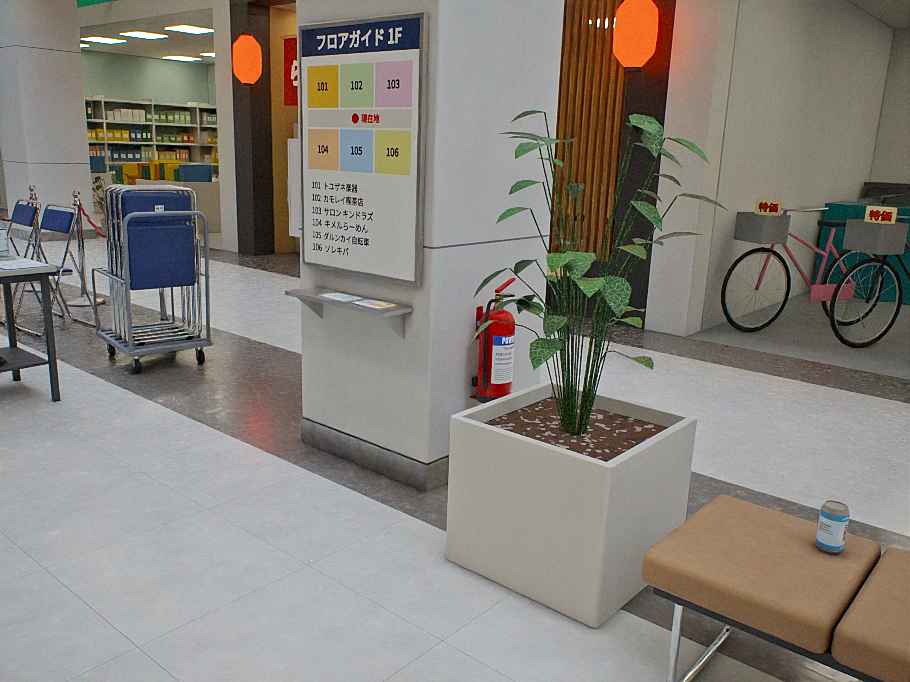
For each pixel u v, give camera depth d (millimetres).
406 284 3022
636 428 2638
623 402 2763
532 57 3182
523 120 3215
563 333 2540
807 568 1870
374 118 2983
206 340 4863
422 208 2920
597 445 2472
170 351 4691
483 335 3142
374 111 2976
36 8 9570
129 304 4462
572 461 2253
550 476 2314
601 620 2317
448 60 2807
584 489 2242
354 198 3129
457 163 2949
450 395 3184
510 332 3130
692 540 1986
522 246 3378
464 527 2583
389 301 3134
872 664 1603
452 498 2597
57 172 10115
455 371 3179
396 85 2881
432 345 3036
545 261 3538
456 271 3064
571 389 2494
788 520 2115
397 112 2901
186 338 4847
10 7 9391
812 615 1683
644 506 2406
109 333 4929
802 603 1721
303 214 3353
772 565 1878
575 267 2168
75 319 5873
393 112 2914
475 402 3326
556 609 2385
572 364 2453
